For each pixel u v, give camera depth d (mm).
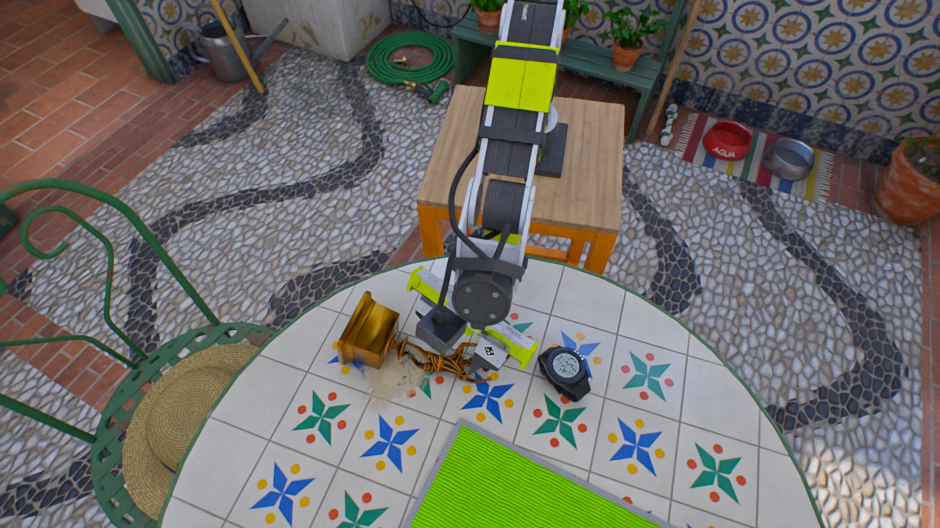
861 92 1769
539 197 936
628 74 1813
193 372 887
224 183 1906
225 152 2004
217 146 2025
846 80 1764
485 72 2282
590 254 966
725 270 1654
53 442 1358
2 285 743
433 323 556
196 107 2168
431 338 550
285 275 1664
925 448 1320
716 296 1598
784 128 1996
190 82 2271
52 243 1752
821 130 1933
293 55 2378
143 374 994
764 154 1933
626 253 1698
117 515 847
